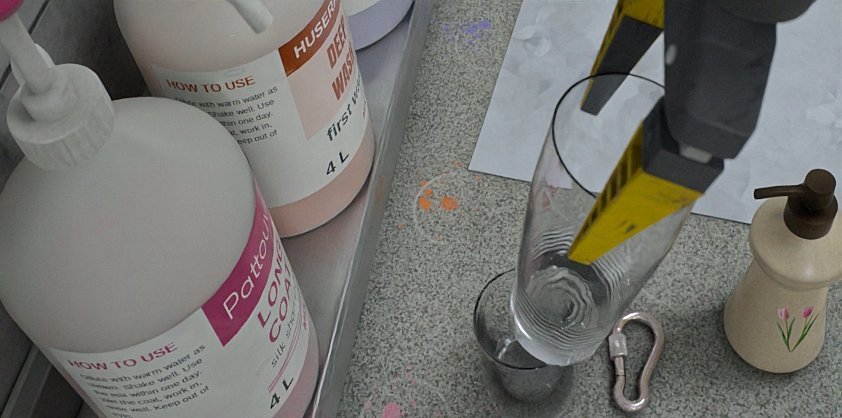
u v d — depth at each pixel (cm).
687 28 28.9
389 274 77.9
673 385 69.5
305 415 67.3
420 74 90.1
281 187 70.8
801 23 87.7
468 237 79.0
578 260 37.8
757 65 28.4
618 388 68.7
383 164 79.7
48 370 66.1
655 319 71.7
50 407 66.5
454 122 86.2
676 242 76.3
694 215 77.6
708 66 28.1
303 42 63.0
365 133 76.5
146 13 68.2
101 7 73.1
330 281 73.4
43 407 65.7
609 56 39.3
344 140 72.1
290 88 64.4
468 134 85.2
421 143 85.3
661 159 29.6
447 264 77.8
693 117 28.0
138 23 67.7
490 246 78.2
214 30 66.3
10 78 62.9
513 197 80.8
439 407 70.8
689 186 30.4
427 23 92.8
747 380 69.1
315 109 67.4
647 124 30.6
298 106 66.0
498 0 94.5
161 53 65.7
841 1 88.5
